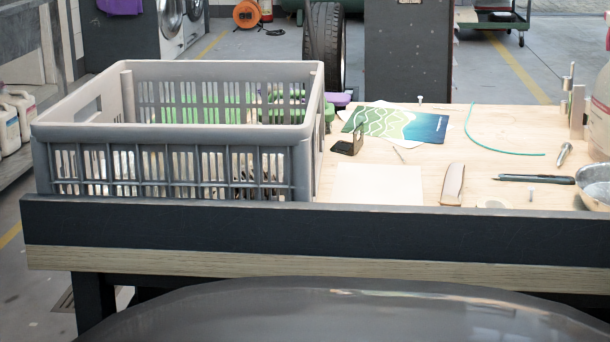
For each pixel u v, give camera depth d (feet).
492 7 17.756
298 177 2.404
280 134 2.368
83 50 13.977
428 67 9.170
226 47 16.383
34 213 2.439
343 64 11.395
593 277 2.279
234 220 2.364
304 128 2.368
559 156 3.147
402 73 9.227
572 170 3.066
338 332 1.398
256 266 2.400
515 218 2.256
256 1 20.217
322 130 3.296
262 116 3.379
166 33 14.267
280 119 3.533
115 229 2.421
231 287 1.684
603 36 17.058
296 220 2.340
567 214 2.259
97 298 2.649
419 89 9.257
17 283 6.448
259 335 1.386
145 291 2.905
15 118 8.863
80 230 2.437
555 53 15.320
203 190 2.469
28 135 9.214
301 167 2.393
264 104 3.363
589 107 3.366
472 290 1.670
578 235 2.248
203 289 1.679
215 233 2.385
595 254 2.259
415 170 3.080
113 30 13.777
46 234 2.455
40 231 2.455
